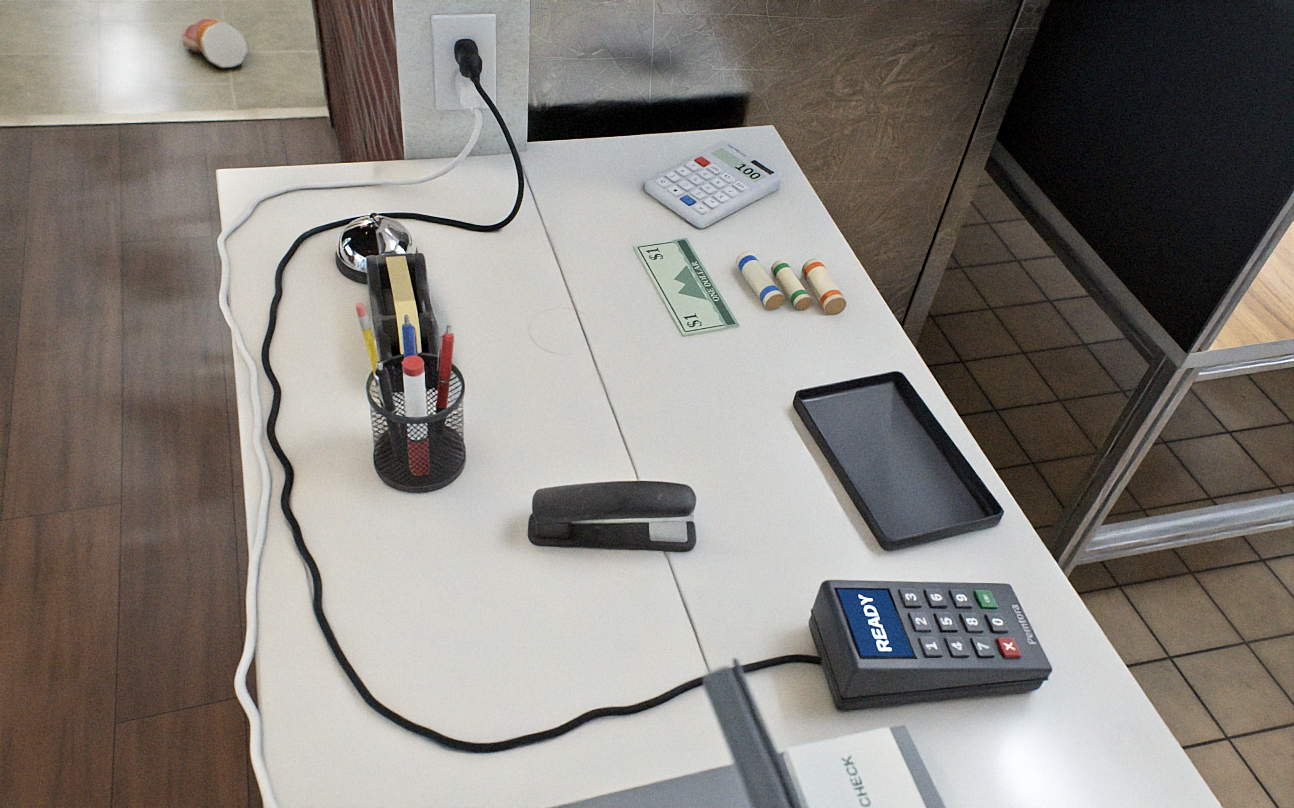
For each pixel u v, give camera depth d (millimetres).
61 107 2897
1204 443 2524
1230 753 1999
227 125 2933
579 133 1495
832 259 1335
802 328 1244
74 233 2585
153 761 1778
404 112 1334
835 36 1506
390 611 939
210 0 3332
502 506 1026
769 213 1385
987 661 913
